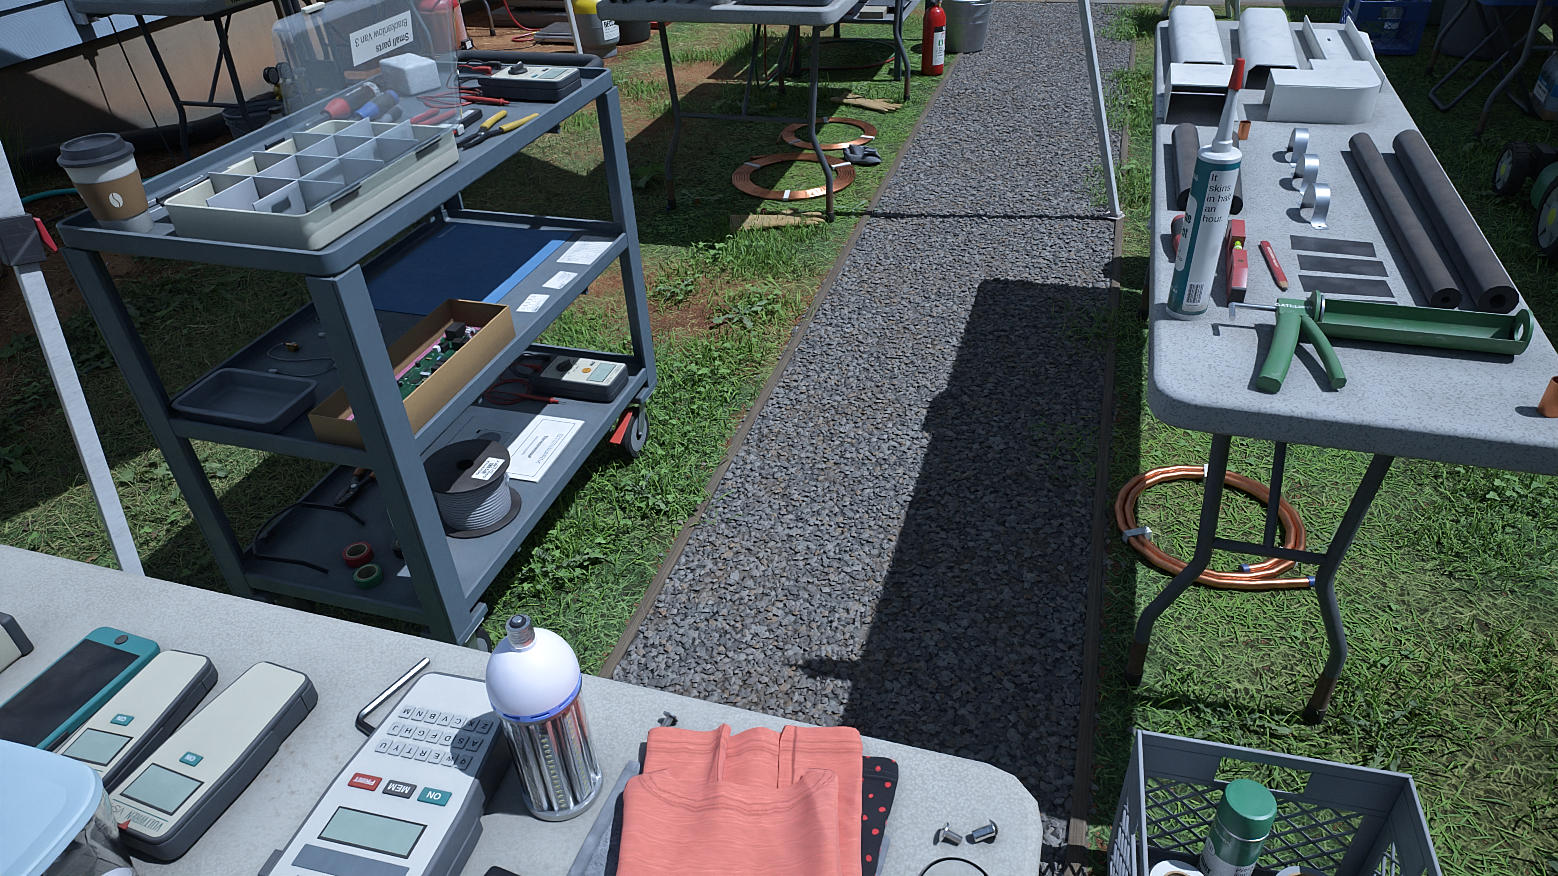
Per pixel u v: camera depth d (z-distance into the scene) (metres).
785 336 2.801
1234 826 1.281
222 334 2.965
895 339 2.763
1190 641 1.814
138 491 2.292
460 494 1.791
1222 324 1.272
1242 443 2.294
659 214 3.561
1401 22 4.879
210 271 3.297
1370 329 1.194
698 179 3.821
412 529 1.523
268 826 0.737
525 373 2.304
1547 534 1.997
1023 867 0.683
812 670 1.804
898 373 2.605
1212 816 1.526
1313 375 1.166
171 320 2.986
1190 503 2.131
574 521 2.146
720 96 4.691
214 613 0.924
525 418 2.141
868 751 0.766
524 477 1.968
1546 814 1.503
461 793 0.698
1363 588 1.902
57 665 0.863
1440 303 1.269
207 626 0.911
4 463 2.446
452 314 1.781
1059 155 3.864
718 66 5.119
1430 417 1.087
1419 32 4.635
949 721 1.698
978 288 2.989
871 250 3.241
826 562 2.036
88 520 2.257
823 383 2.589
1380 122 1.852
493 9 6.498
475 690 0.774
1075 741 1.652
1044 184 3.626
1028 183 3.635
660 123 4.403
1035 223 3.350
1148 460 2.259
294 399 1.561
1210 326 1.269
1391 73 4.418
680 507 2.199
